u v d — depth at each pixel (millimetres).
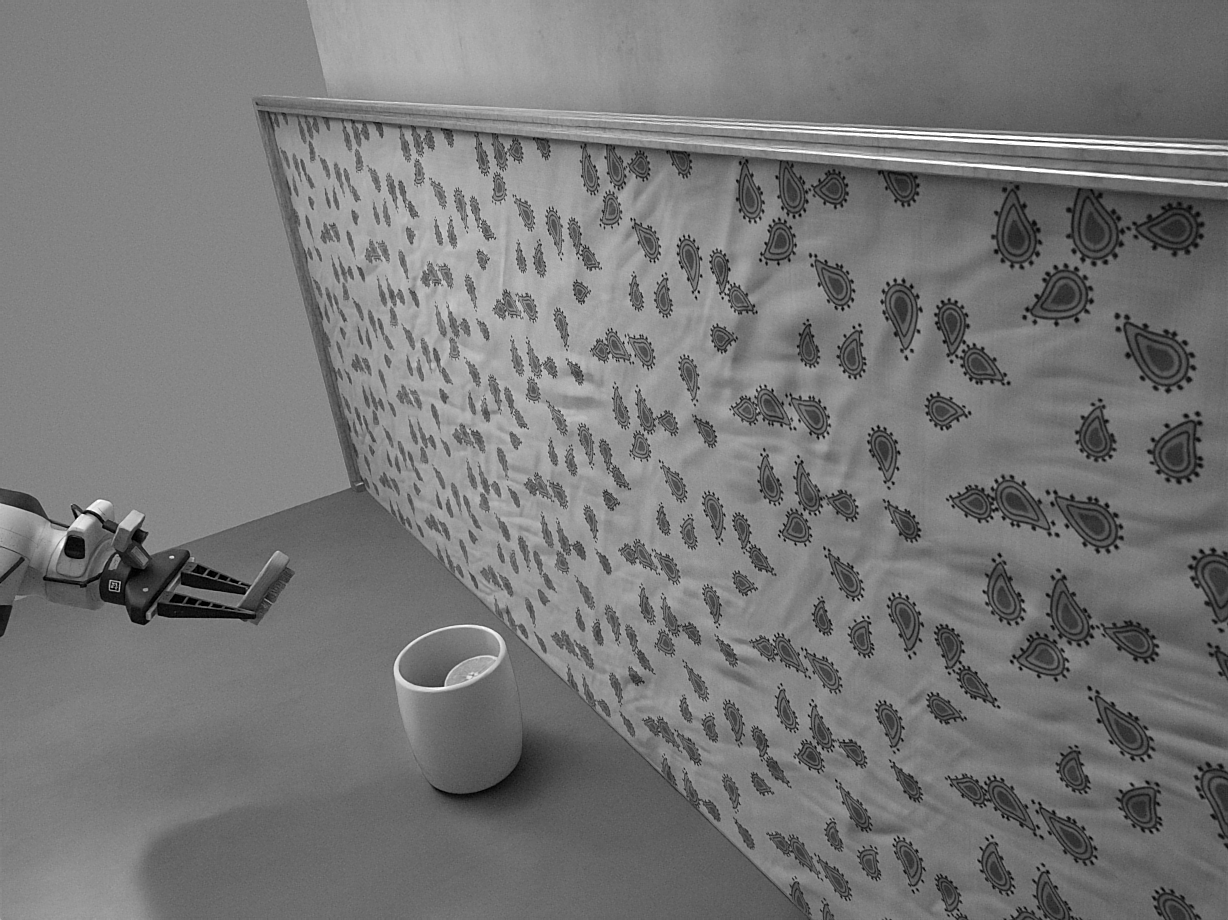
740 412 842
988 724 705
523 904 1076
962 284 603
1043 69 568
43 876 1202
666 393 935
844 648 822
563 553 1273
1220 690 543
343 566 1796
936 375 643
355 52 1448
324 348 1971
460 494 1555
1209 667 544
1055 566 610
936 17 616
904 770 804
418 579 1722
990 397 612
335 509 2013
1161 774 593
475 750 1192
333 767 1312
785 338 761
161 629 1678
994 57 591
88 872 1199
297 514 2013
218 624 1670
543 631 1428
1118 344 529
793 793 967
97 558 1225
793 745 939
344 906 1104
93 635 1687
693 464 933
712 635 1006
